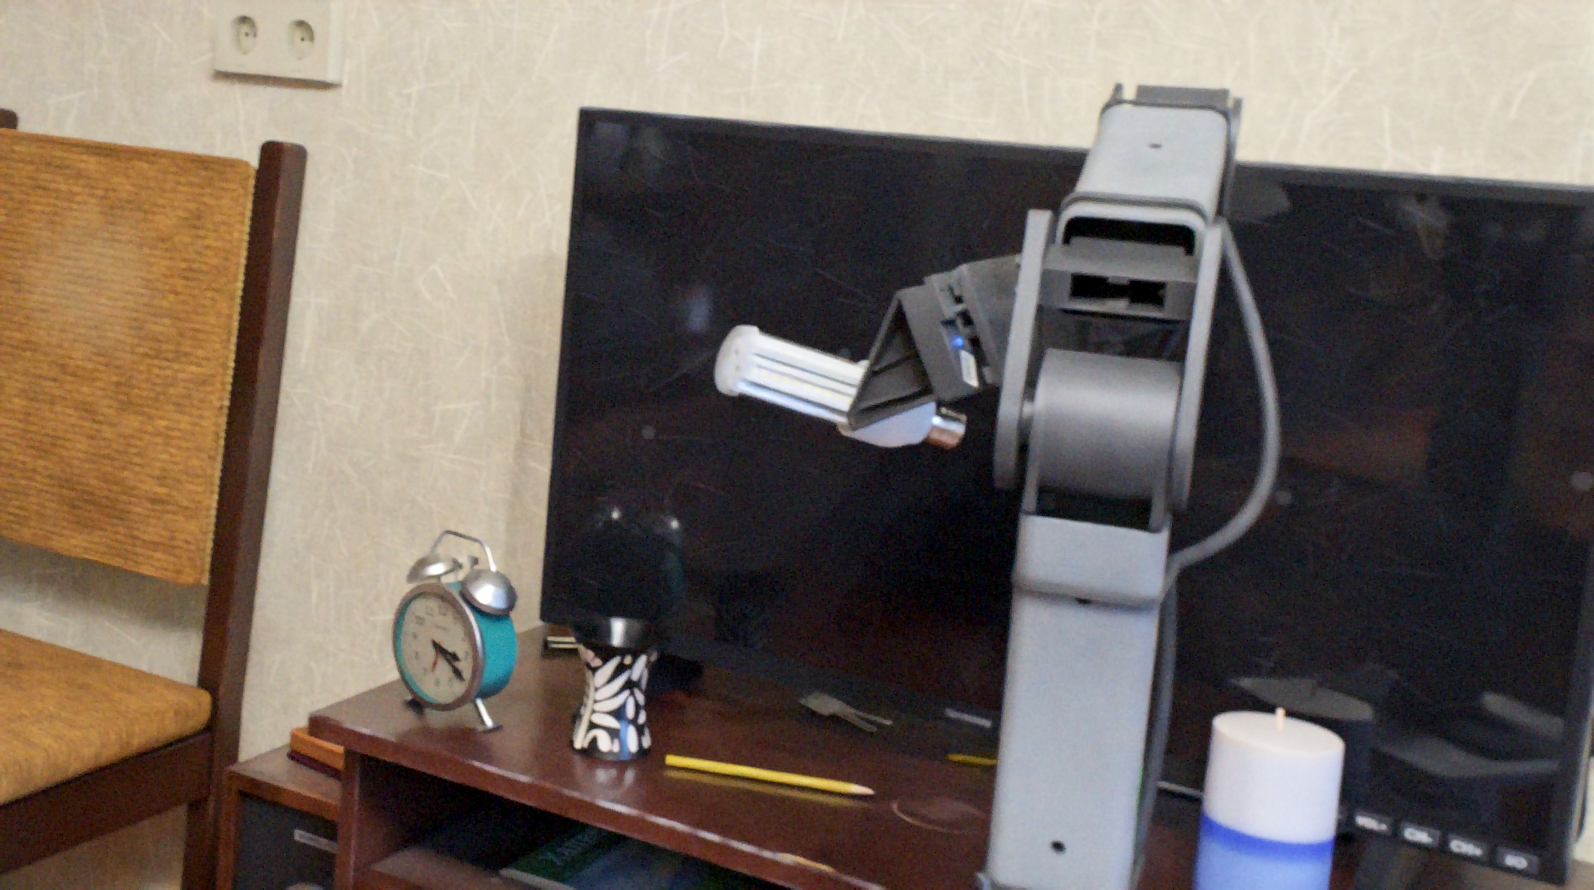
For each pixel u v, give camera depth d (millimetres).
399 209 2058
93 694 2053
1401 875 1396
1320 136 1586
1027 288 930
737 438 1618
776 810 1482
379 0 2047
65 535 2215
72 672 2115
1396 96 1556
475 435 2034
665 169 1630
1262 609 1416
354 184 2086
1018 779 975
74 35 2277
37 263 2231
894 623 1561
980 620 1524
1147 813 1006
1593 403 1301
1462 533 1346
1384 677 1380
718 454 1628
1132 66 1655
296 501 2168
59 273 2214
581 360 1689
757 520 1615
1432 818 1374
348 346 2110
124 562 2172
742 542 1624
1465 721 1357
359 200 2085
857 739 1645
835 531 1580
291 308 2147
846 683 1588
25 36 2317
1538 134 1511
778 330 1589
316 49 2070
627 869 1672
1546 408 1315
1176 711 1454
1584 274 1297
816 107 1803
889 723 1677
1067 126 1687
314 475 2151
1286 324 1390
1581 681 1321
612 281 1666
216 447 2111
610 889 1631
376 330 2089
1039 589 942
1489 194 1320
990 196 1489
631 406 1667
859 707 1724
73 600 2362
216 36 2140
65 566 2364
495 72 1981
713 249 1613
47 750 1924
